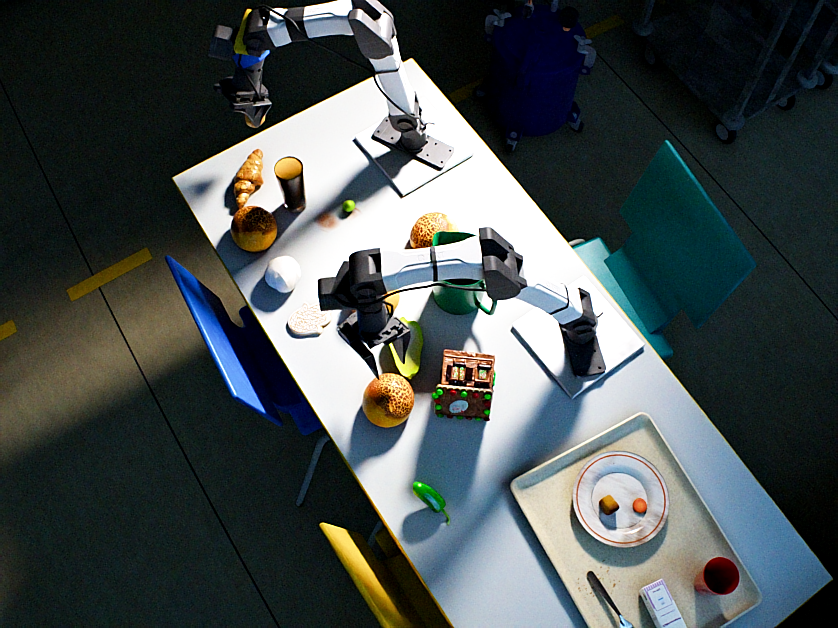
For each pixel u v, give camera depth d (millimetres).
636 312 2259
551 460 1772
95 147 3038
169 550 2427
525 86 2751
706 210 1987
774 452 2573
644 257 2234
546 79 2733
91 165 3004
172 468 2532
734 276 1963
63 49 3246
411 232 1981
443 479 1775
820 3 2551
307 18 1739
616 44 3276
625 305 2268
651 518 1724
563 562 1701
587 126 3098
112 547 2426
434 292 1912
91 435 2572
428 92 2212
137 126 3079
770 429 2605
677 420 1835
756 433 2600
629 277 2281
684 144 3071
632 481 1767
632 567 1697
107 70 3197
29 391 2630
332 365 1881
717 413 2627
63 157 3019
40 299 2770
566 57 2733
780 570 1695
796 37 3120
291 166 1931
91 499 2486
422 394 1855
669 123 3112
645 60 3223
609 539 1702
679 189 2048
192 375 2662
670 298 2186
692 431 1824
